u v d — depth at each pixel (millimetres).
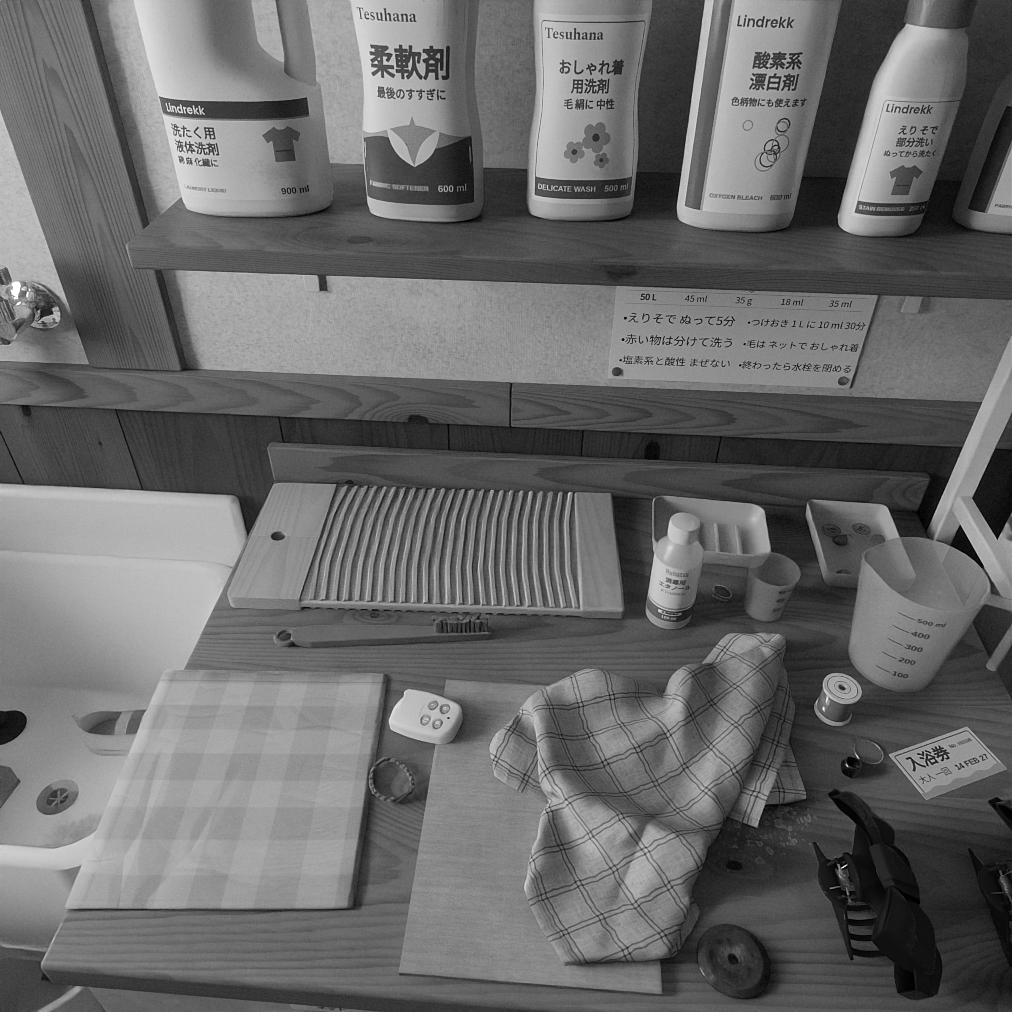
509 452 960
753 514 928
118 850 622
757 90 571
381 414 928
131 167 787
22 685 1217
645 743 675
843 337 846
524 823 641
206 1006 612
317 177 646
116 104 755
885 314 829
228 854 620
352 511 929
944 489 948
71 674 1196
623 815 614
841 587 856
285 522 909
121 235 824
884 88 569
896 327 837
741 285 596
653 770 667
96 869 610
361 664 771
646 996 549
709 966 558
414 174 623
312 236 626
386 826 643
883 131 581
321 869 611
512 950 567
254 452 988
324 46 715
